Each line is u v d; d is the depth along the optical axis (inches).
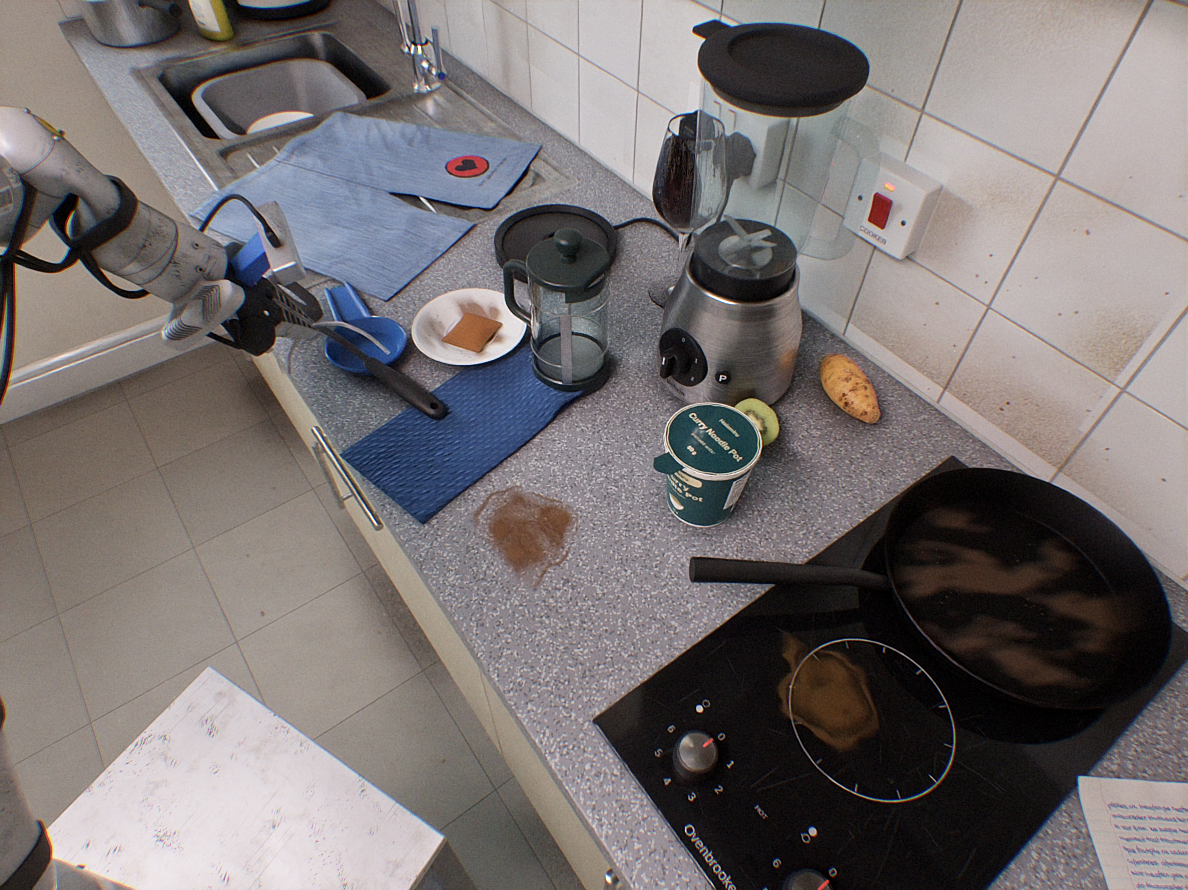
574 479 32.89
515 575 29.74
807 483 32.99
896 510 29.83
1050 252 28.32
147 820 30.24
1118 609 28.82
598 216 44.60
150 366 87.30
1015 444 33.52
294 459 78.77
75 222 25.06
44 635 65.56
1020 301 30.21
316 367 37.10
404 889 28.85
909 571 29.74
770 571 26.96
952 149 29.64
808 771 24.92
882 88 30.91
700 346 32.63
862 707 26.34
